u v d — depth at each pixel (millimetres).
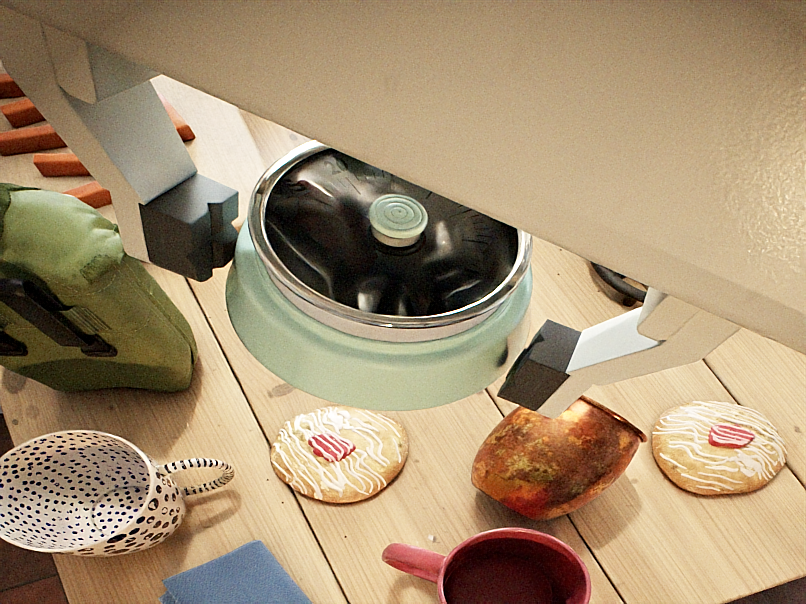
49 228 290
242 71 67
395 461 412
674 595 395
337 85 65
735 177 64
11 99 505
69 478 388
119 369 397
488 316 113
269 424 432
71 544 374
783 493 420
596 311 468
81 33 68
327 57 63
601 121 62
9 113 482
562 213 73
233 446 426
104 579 394
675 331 93
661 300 89
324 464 403
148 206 99
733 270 74
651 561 403
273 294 108
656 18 53
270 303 109
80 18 66
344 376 116
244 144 492
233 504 412
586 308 469
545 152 67
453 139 68
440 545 404
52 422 430
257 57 65
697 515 414
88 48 75
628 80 58
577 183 69
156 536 367
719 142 61
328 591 393
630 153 64
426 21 58
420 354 113
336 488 400
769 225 68
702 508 416
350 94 66
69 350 373
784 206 65
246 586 381
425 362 113
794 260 71
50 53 77
